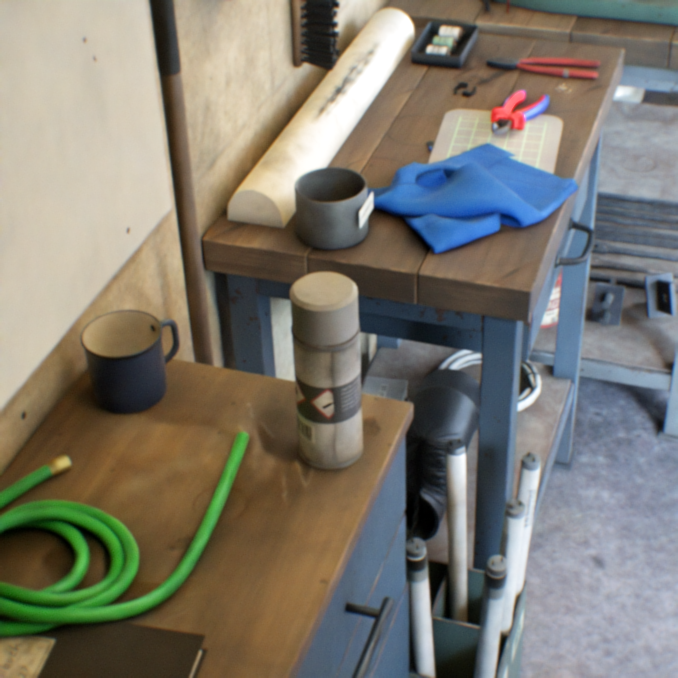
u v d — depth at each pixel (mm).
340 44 2149
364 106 1993
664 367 2624
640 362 2639
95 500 1288
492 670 1684
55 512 1241
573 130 1927
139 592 1188
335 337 1217
